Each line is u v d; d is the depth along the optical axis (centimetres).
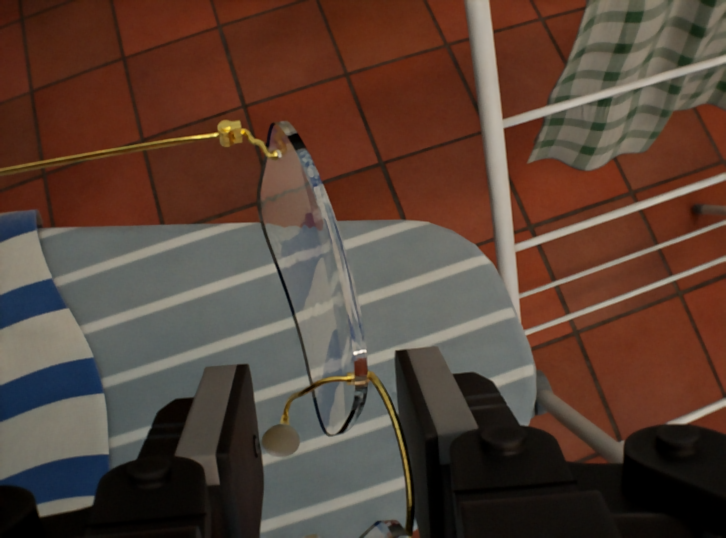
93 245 48.0
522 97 151.7
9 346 45.8
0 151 152.2
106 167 149.7
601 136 73.8
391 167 147.3
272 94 153.8
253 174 147.9
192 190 147.2
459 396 10.8
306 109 152.3
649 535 8.1
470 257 46.8
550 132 74.7
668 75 59.1
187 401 12.4
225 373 12.4
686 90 76.4
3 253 47.7
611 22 58.7
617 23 58.7
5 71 159.1
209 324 46.0
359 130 150.2
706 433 8.7
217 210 145.6
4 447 43.6
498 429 9.1
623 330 135.1
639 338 134.4
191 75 156.2
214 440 10.0
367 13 159.8
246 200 146.1
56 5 164.8
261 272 47.0
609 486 8.8
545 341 135.0
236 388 11.7
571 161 78.3
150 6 162.9
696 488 7.6
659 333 134.6
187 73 156.4
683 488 7.7
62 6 164.4
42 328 46.1
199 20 160.9
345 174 147.4
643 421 129.4
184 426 10.5
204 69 156.5
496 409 11.3
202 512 8.0
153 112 153.5
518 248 66.0
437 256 46.9
